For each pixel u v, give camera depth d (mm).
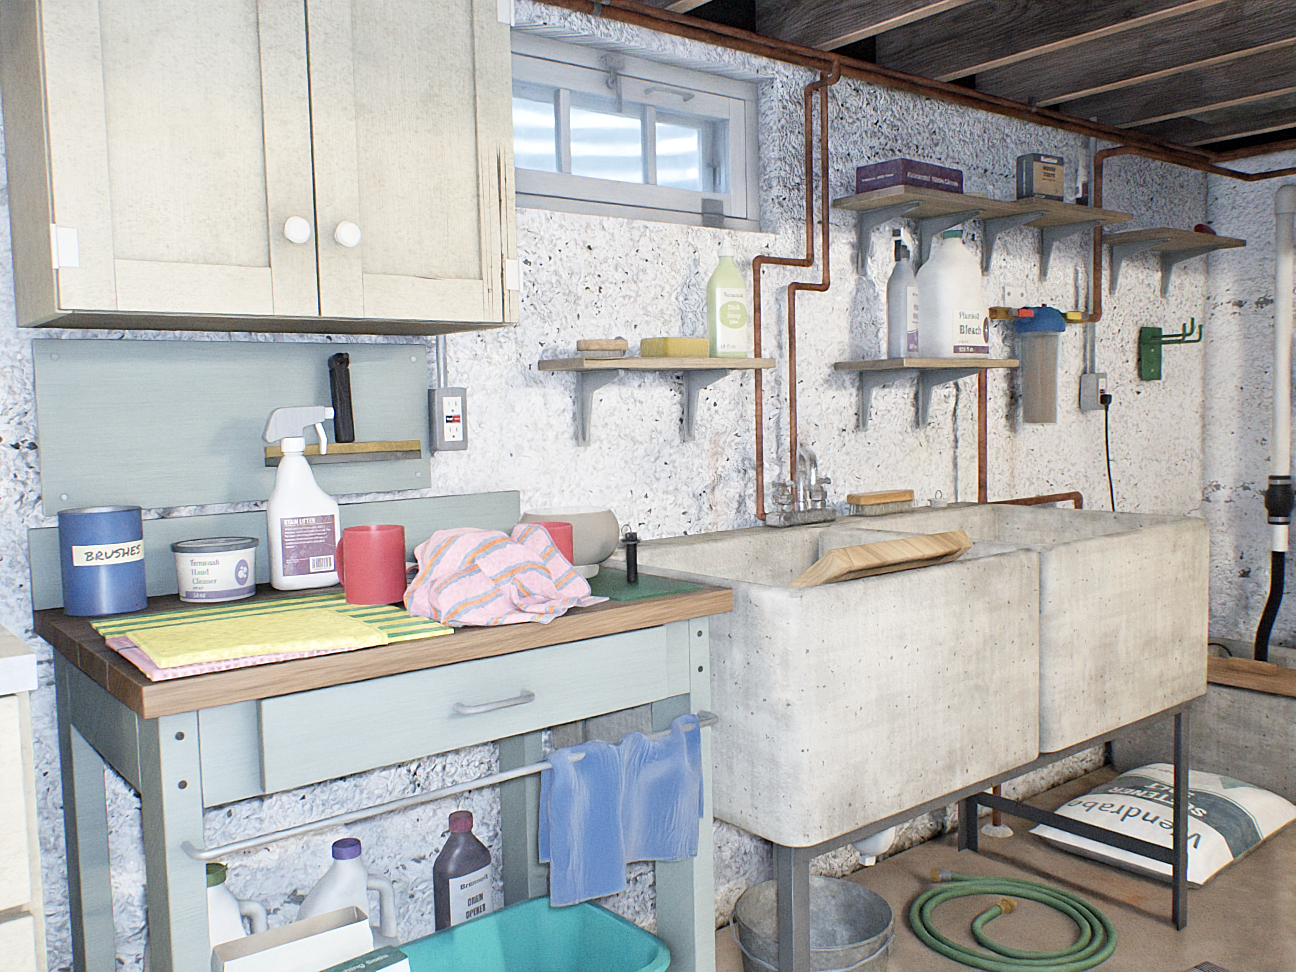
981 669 1757
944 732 1703
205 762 1123
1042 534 2509
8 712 994
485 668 1299
